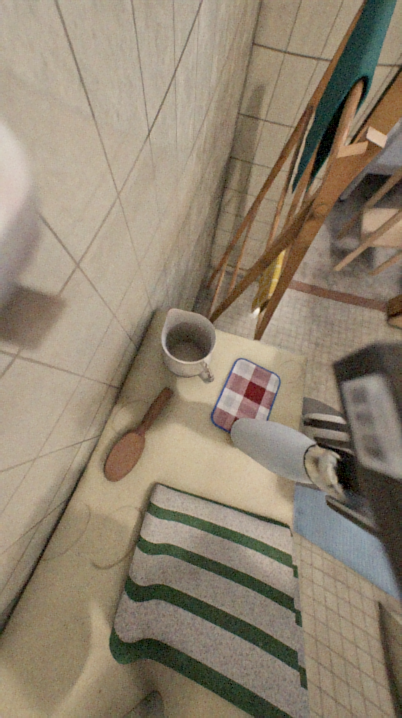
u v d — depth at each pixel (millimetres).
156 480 387
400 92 723
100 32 178
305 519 1061
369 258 1640
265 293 742
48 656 328
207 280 1501
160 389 440
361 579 1030
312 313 1462
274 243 419
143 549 333
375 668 967
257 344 489
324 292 1520
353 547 1048
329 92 509
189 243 654
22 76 134
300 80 739
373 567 1035
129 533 362
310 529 1051
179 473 393
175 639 318
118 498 376
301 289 1518
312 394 1274
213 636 322
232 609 331
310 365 1335
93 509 369
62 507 364
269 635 327
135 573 326
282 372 470
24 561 314
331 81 540
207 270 1529
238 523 360
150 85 246
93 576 347
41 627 334
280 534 360
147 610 319
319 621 980
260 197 825
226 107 614
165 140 306
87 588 343
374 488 67
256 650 322
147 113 250
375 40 402
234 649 320
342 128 366
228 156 893
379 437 64
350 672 956
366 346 69
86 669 326
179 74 305
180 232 513
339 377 83
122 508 372
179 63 300
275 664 321
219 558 344
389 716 943
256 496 390
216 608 330
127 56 207
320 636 970
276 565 346
